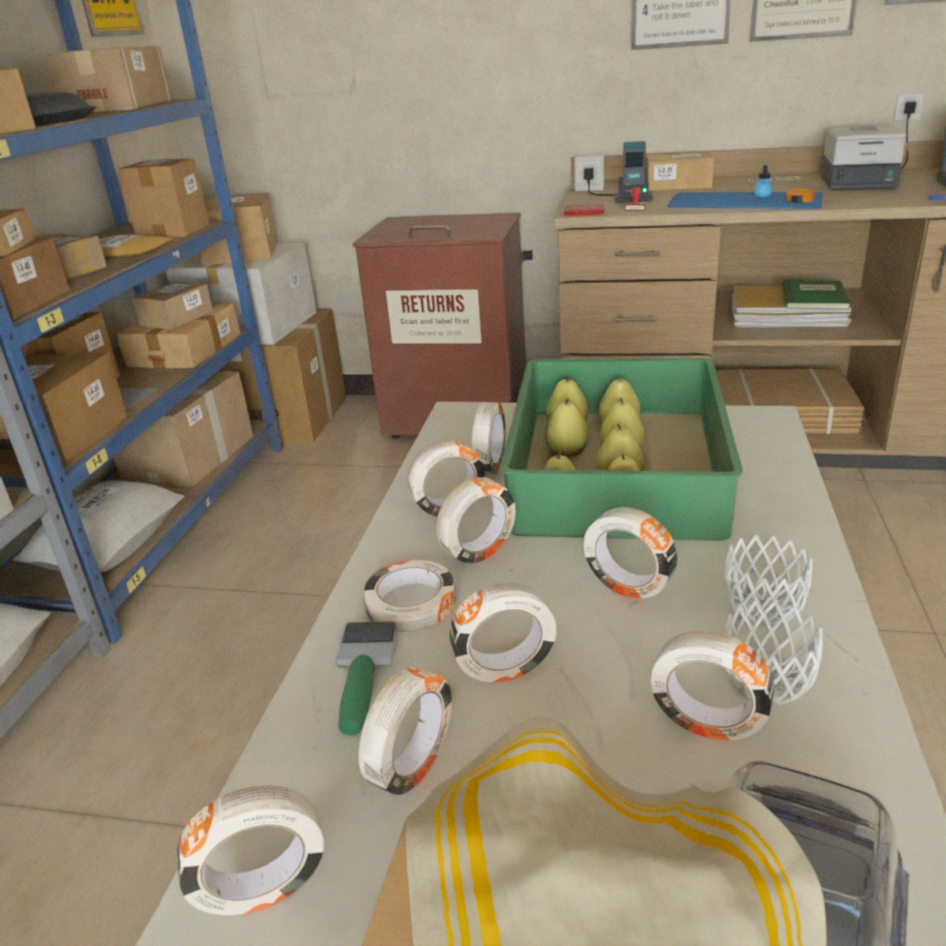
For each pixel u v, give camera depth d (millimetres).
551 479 1071
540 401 1451
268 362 3177
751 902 530
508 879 535
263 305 3072
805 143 2921
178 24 3115
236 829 619
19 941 1524
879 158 2559
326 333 3453
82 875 1638
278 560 2588
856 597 962
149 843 1694
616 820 639
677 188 2824
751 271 3137
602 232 2553
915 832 687
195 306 2743
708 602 972
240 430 3022
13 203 2471
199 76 2624
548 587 1019
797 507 1142
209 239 2706
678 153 2903
